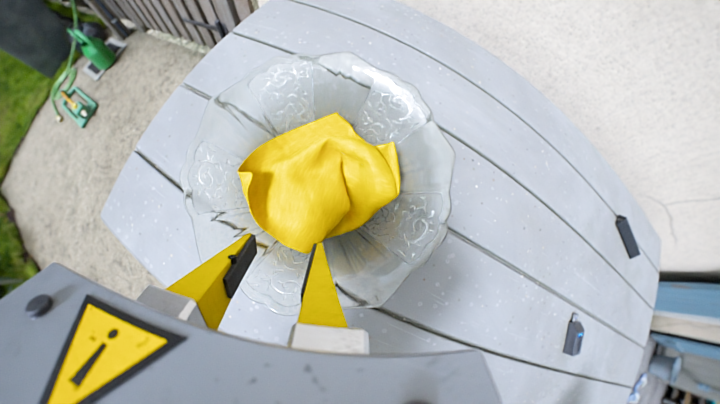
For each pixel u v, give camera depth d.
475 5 0.310
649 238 0.328
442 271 0.240
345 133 0.239
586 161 0.317
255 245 0.103
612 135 0.333
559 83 0.340
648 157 0.290
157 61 0.891
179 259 0.204
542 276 0.256
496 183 0.272
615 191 0.322
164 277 0.197
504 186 0.273
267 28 0.277
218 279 0.070
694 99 0.145
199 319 0.054
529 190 0.282
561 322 0.247
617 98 0.266
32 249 0.556
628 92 0.239
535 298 0.249
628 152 0.327
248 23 0.275
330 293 0.073
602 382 0.235
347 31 0.291
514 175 0.279
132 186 0.209
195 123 0.236
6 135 0.583
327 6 0.299
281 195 0.210
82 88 0.786
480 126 0.286
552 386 0.224
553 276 0.259
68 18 0.723
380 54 0.288
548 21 0.253
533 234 0.266
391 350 0.216
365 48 0.287
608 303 0.268
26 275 0.502
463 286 0.240
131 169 0.212
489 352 0.230
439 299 0.234
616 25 0.176
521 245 0.260
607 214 0.304
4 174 0.558
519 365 0.227
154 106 0.843
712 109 0.127
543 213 0.275
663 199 0.318
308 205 0.209
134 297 0.668
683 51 0.120
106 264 0.666
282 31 0.278
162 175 0.220
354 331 0.055
